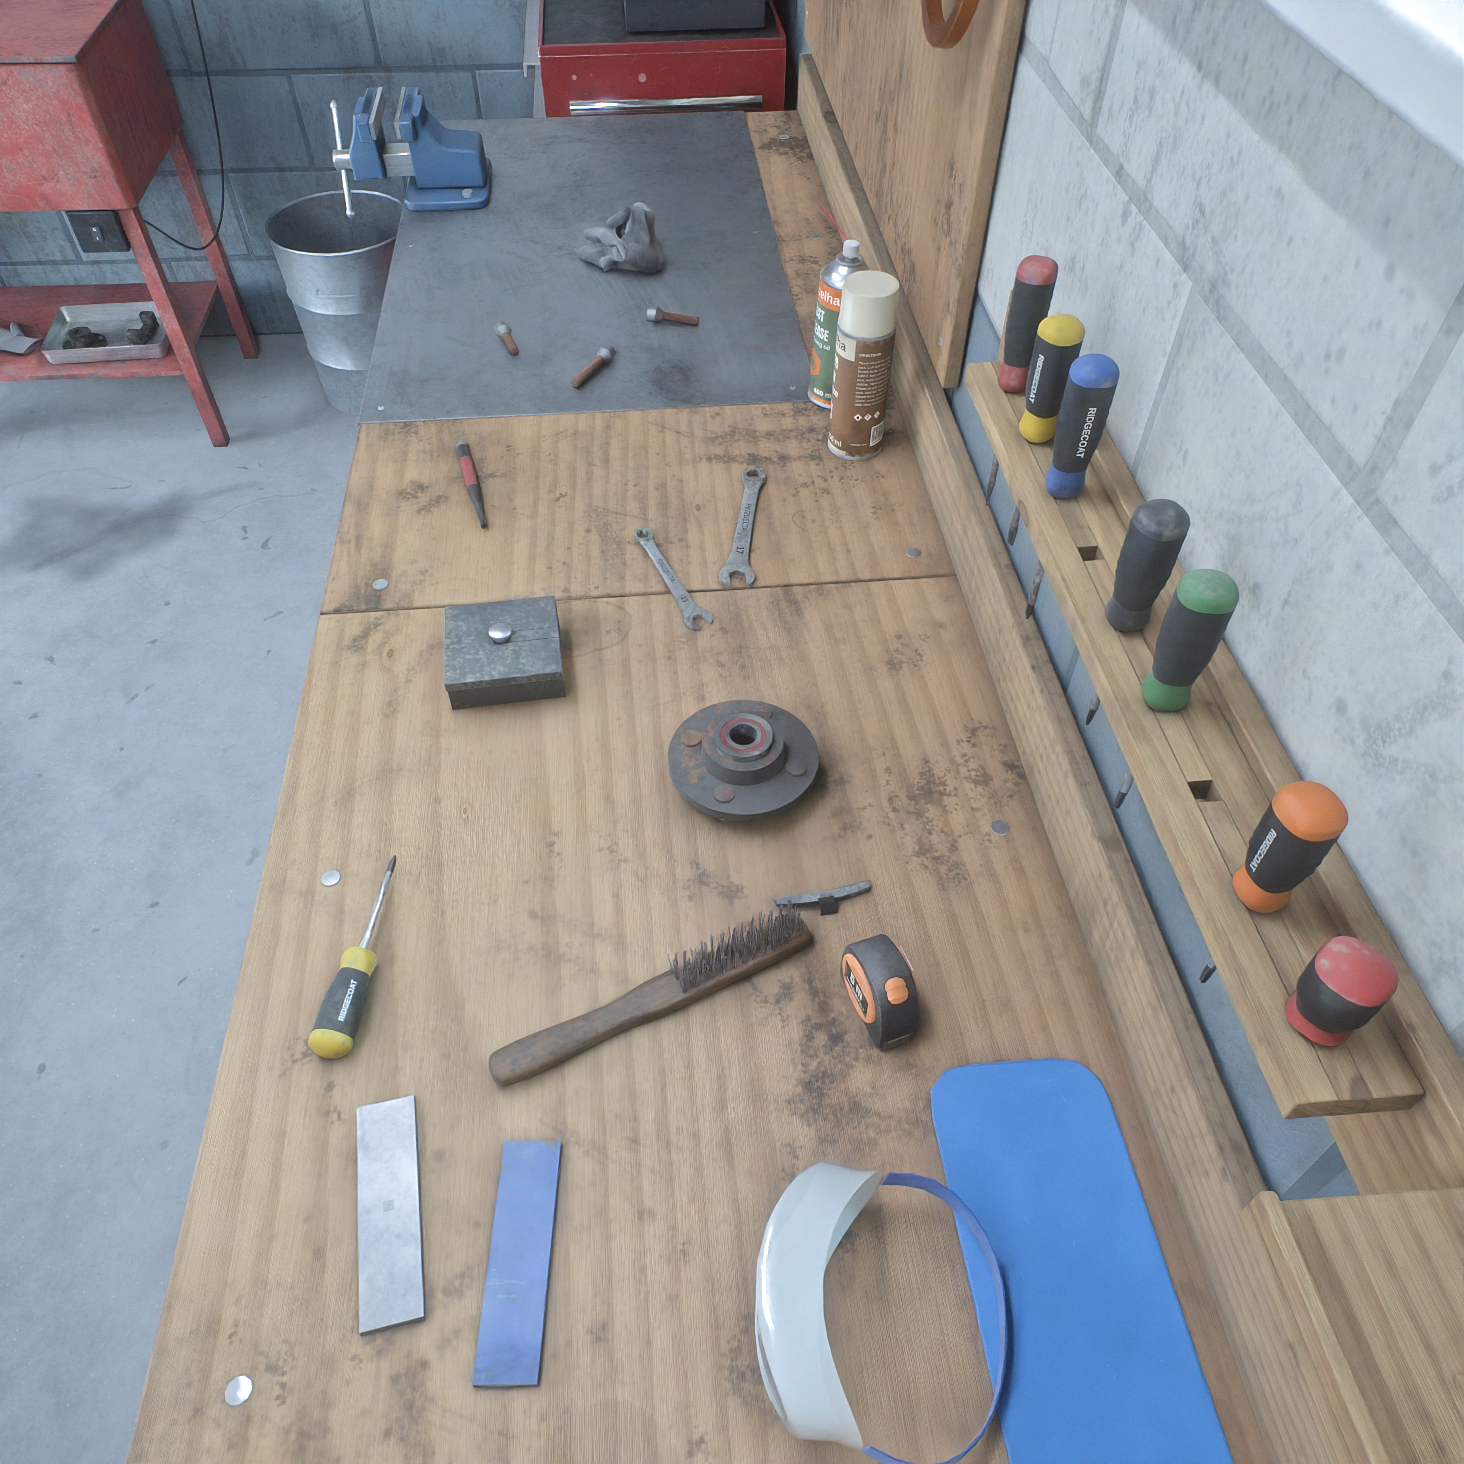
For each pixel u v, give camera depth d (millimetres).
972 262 1139
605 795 1019
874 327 1235
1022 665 1020
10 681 2371
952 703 1094
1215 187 694
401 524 1280
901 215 1375
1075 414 761
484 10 2750
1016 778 1032
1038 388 827
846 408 1313
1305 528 621
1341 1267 472
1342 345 581
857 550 1249
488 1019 873
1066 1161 798
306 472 2859
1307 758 634
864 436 1336
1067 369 812
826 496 1314
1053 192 948
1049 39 940
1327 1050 535
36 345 2833
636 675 1120
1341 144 574
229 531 2702
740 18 2142
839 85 1701
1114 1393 705
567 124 2031
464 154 1785
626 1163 799
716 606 1188
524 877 960
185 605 2528
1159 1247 761
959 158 1128
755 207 1811
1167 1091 782
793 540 1260
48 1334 1555
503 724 1077
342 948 915
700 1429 694
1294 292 619
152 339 2864
